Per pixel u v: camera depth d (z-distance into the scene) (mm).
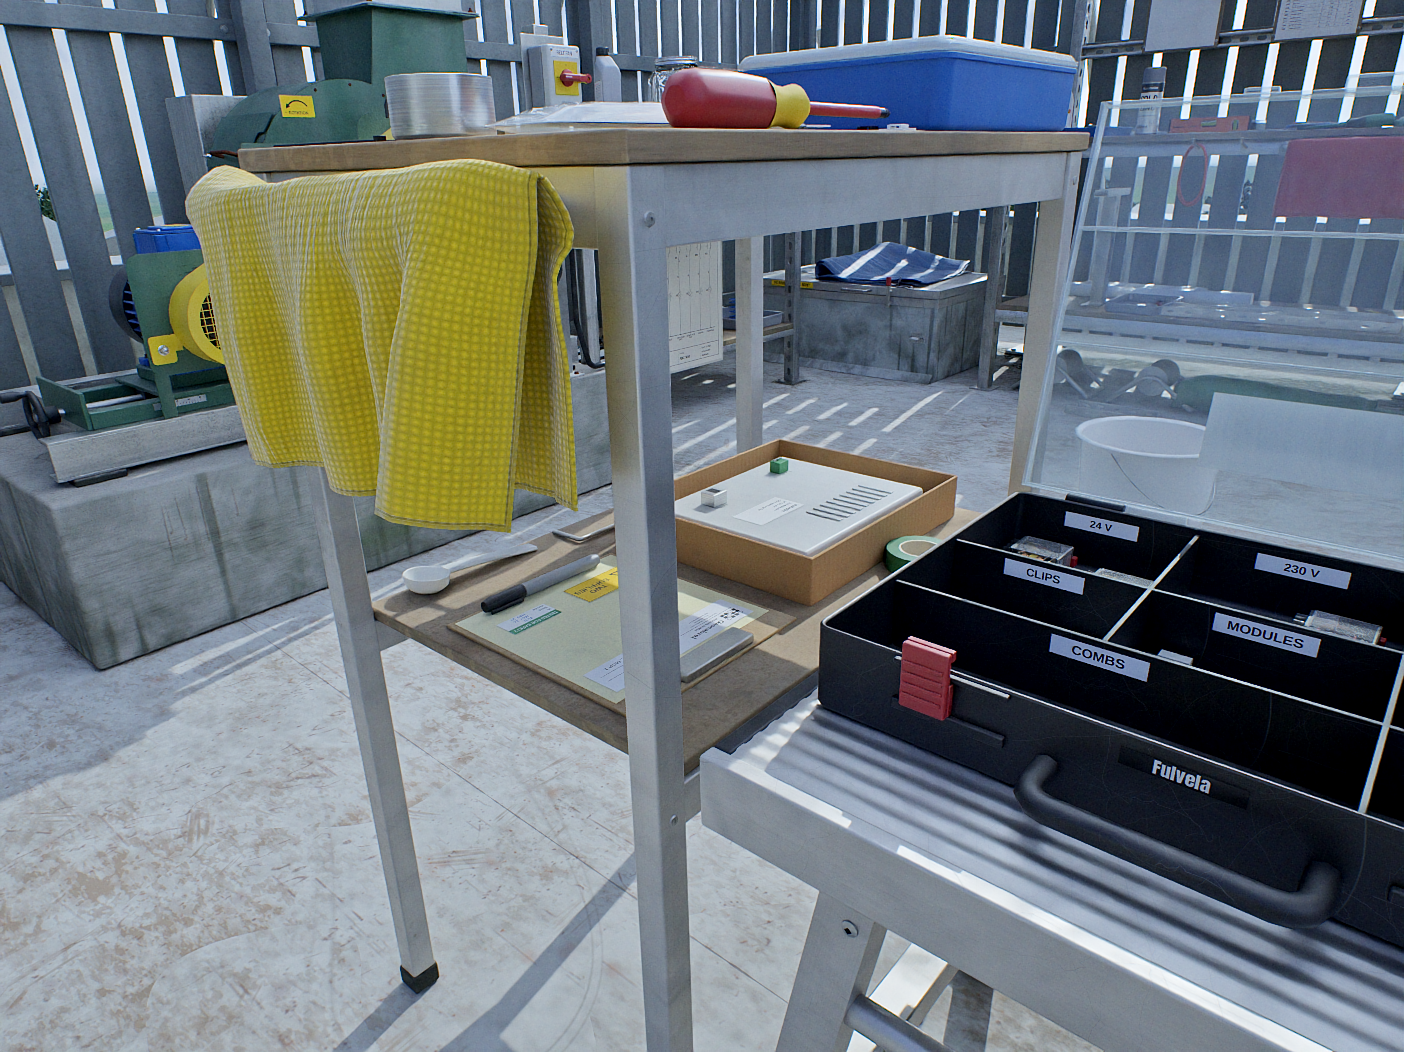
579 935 1001
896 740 480
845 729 492
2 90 2044
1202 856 388
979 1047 865
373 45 1968
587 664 690
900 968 678
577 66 1969
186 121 2079
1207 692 447
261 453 605
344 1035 892
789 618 752
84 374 2289
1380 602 547
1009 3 3485
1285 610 583
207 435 1673
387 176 444
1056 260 846
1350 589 556
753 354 1116
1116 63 3312
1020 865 396
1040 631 496
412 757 1309
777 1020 897
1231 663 513
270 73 2372
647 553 494
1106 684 480
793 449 1075
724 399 3209
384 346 468
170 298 1576
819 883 440
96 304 2274
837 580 802
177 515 1588
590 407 2275
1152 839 371
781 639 726
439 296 422
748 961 963
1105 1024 356
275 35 2417
